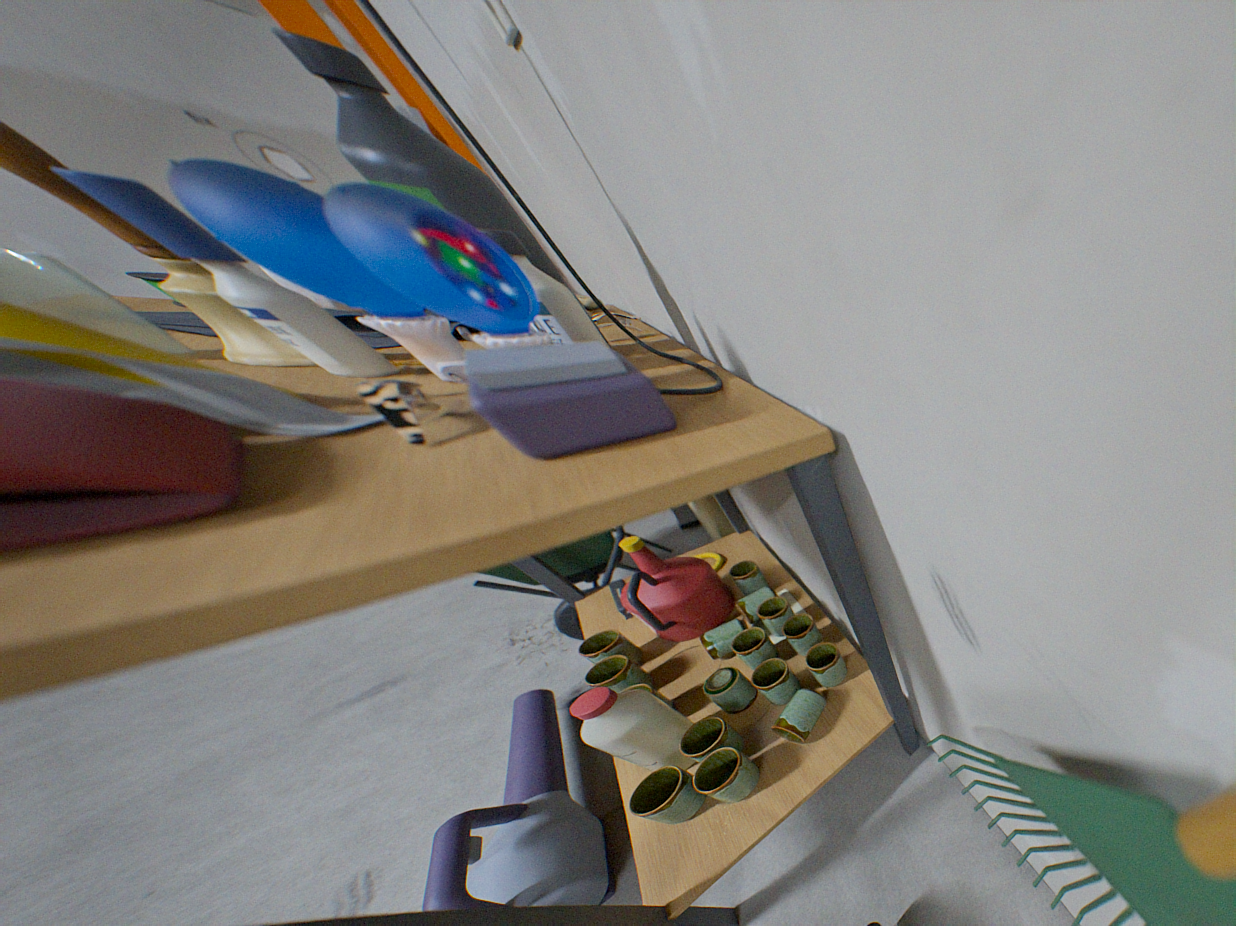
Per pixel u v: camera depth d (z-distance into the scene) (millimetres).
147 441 228
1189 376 119
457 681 1094
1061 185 119
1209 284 105
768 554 1155
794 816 821
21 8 1354
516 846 673
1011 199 132
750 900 724
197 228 349
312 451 283
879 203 174
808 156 193
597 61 308
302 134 1554
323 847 832
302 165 1572
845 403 303
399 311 370
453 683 1090
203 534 212
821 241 219
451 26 560
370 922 312
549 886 644
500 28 411
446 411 346
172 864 837
